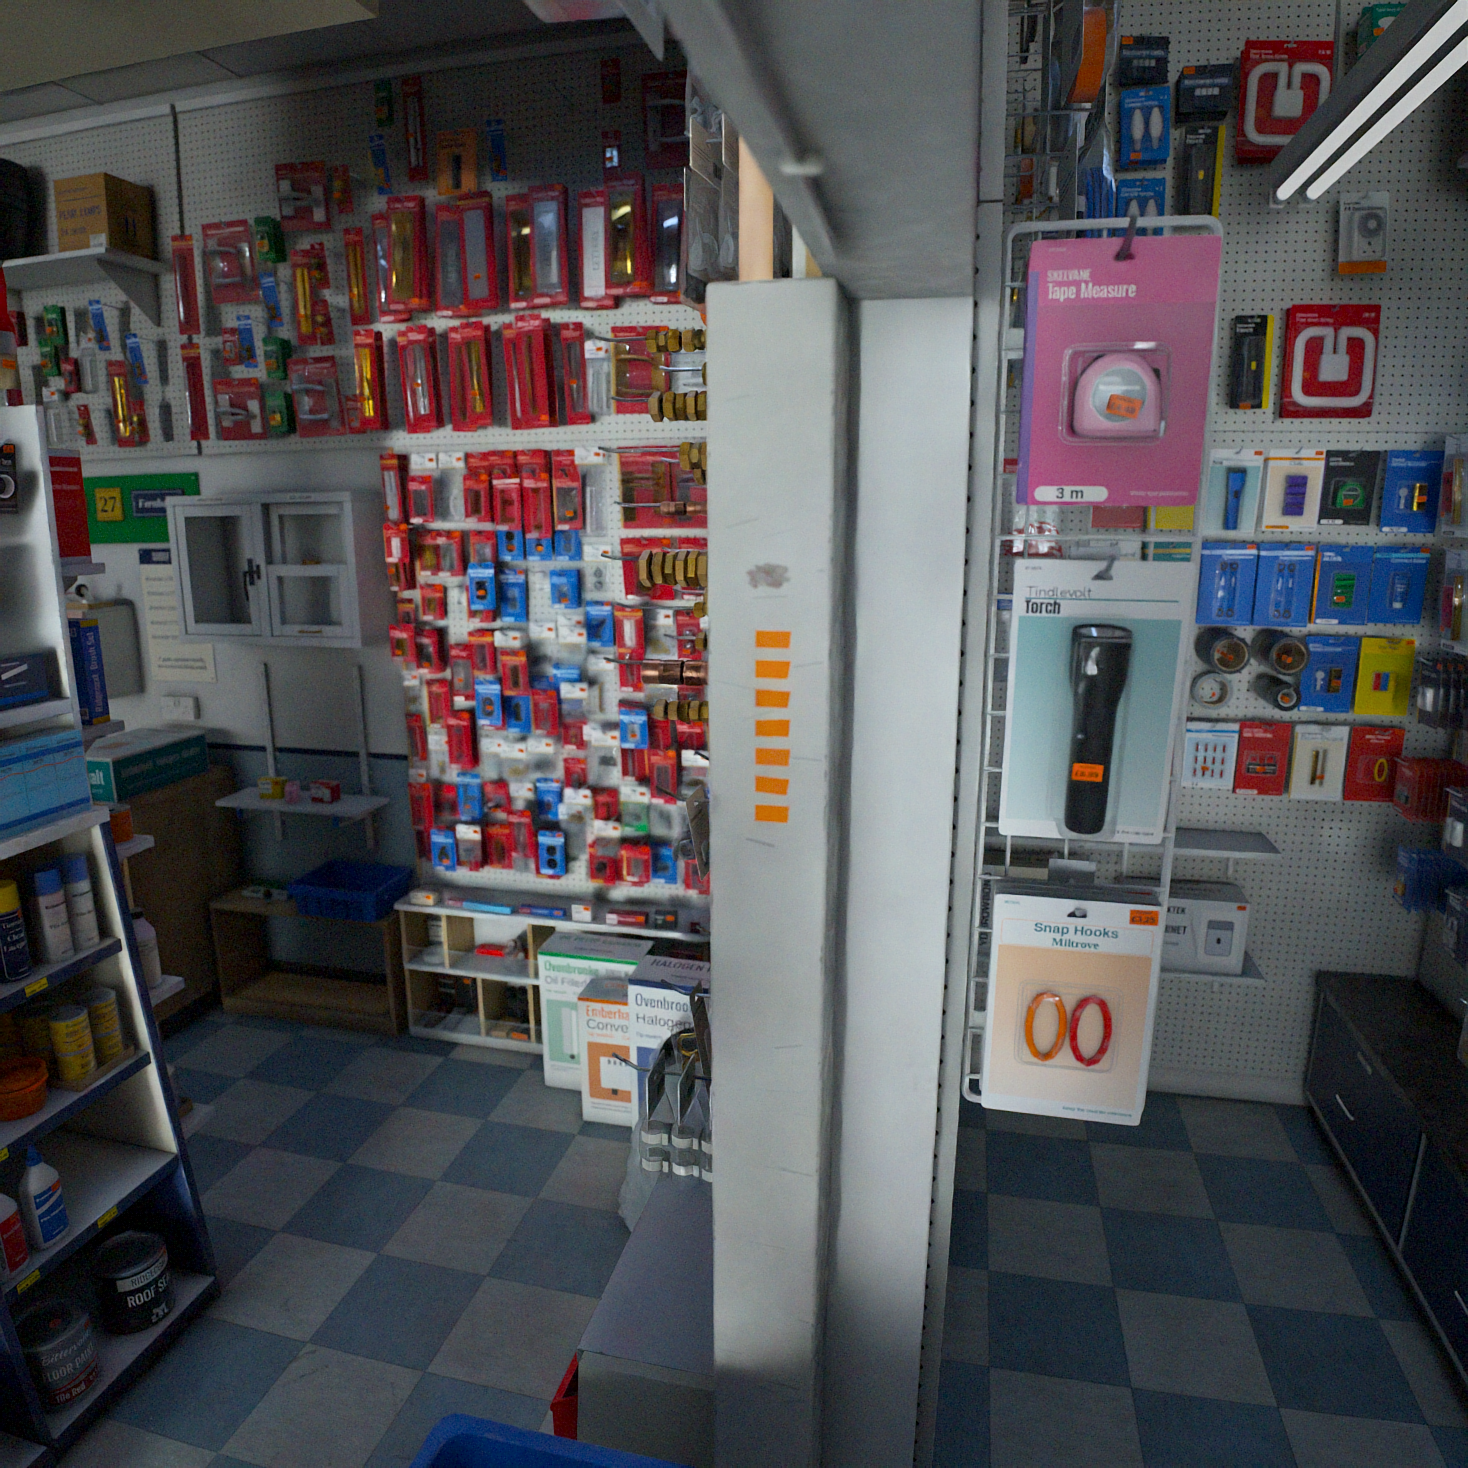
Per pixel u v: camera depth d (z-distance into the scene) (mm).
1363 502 2535
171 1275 2160
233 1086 3155
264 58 3005
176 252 3165
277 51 2962
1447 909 2251
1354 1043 2608
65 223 3135
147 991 2122
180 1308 2140
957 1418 1959
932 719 780
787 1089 777
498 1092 3147
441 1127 2958
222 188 3212
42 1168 1862
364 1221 2543
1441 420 2538
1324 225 2509
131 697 3751
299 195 2986
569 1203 2626
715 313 668
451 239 2953
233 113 3148
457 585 3306
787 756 720
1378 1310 2190
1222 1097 3075
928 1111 851
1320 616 2617
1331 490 2579
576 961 3065
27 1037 1969
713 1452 1003
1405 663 2617
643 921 3189
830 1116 849
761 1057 776
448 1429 770
